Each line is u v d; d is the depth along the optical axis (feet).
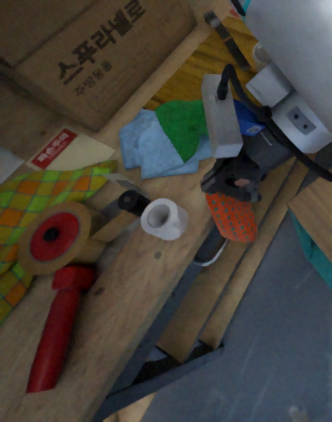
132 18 1.998
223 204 1.607
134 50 2.096
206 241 2.017
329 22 0.567
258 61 1.995
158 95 2.195
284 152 1.131
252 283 3.890
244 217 1.856
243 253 2.892
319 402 3.258
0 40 1.393
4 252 1.599
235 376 3.404
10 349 1.422
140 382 1.897
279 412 3.230
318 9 0.568
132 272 1.576
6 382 1.357
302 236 2.442
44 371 1.259
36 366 1.263
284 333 3.595
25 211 1.740
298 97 0.975
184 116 1.955
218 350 3.338
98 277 1.561
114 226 1.593
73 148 1.989
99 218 1.635
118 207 1.755
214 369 3.444
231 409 3.258
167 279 1.551
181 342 2.526
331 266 3.518
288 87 0.970
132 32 2.034
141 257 1.613
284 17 0.595
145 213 1.572
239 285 3.510
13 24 1.415
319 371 3.396
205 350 3.047
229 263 2.833
